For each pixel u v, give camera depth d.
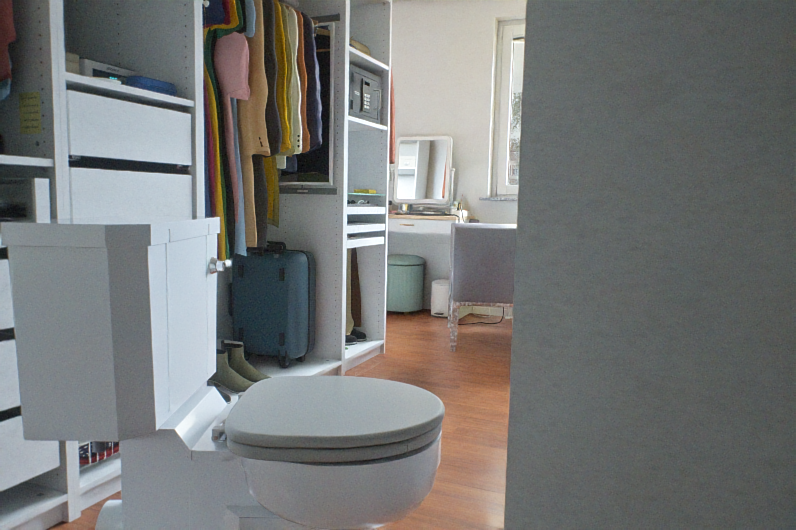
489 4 4.482
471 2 4.534
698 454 0.473
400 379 2.938
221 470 1.176
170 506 1.183
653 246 0.473
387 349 3.525
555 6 0.486
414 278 4.544
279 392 1.266
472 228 3.418
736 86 0.441
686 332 0.469
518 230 0.514
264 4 2.309
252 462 1.109
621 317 0.487
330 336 2.969
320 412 1.152
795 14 0.423
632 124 0.471
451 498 1.769
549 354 0.513
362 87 3.014
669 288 0.471
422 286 4.633
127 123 1.697
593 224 0.489
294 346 2.765
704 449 0.471
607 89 0.476
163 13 1.948
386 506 1.079
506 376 3.028
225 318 3.003
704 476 0.473
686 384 0.472
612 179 0.480
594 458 0.505
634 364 0.486
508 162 4.638
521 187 0.509
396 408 1.184
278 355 2.785
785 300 0.441
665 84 0.460
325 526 1.083
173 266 1.100
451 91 4.655
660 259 0.472
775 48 0.430
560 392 0.512
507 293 3.435
